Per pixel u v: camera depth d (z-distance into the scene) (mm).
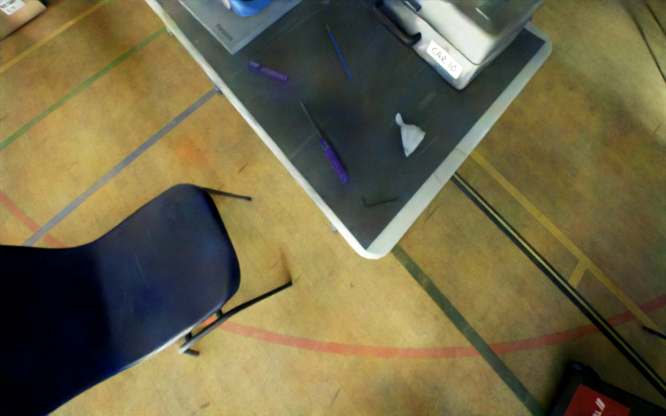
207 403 908
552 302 1025
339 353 961
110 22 1448
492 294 1032
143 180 1158
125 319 584
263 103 418
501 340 981
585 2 1558
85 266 588
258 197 1141
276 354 958
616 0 1574
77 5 1491
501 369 951
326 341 974
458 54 380
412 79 436
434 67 436
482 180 1180
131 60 1364
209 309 578
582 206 1149
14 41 1406
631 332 993
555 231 1112
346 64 444
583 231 1114
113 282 608
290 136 400
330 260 1064
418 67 444
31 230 1081
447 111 418
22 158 1185
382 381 937
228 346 964
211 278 602
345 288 1032
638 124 1290
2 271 450
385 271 1053
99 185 1147
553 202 1153
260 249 1073
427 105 421
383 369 948
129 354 554
